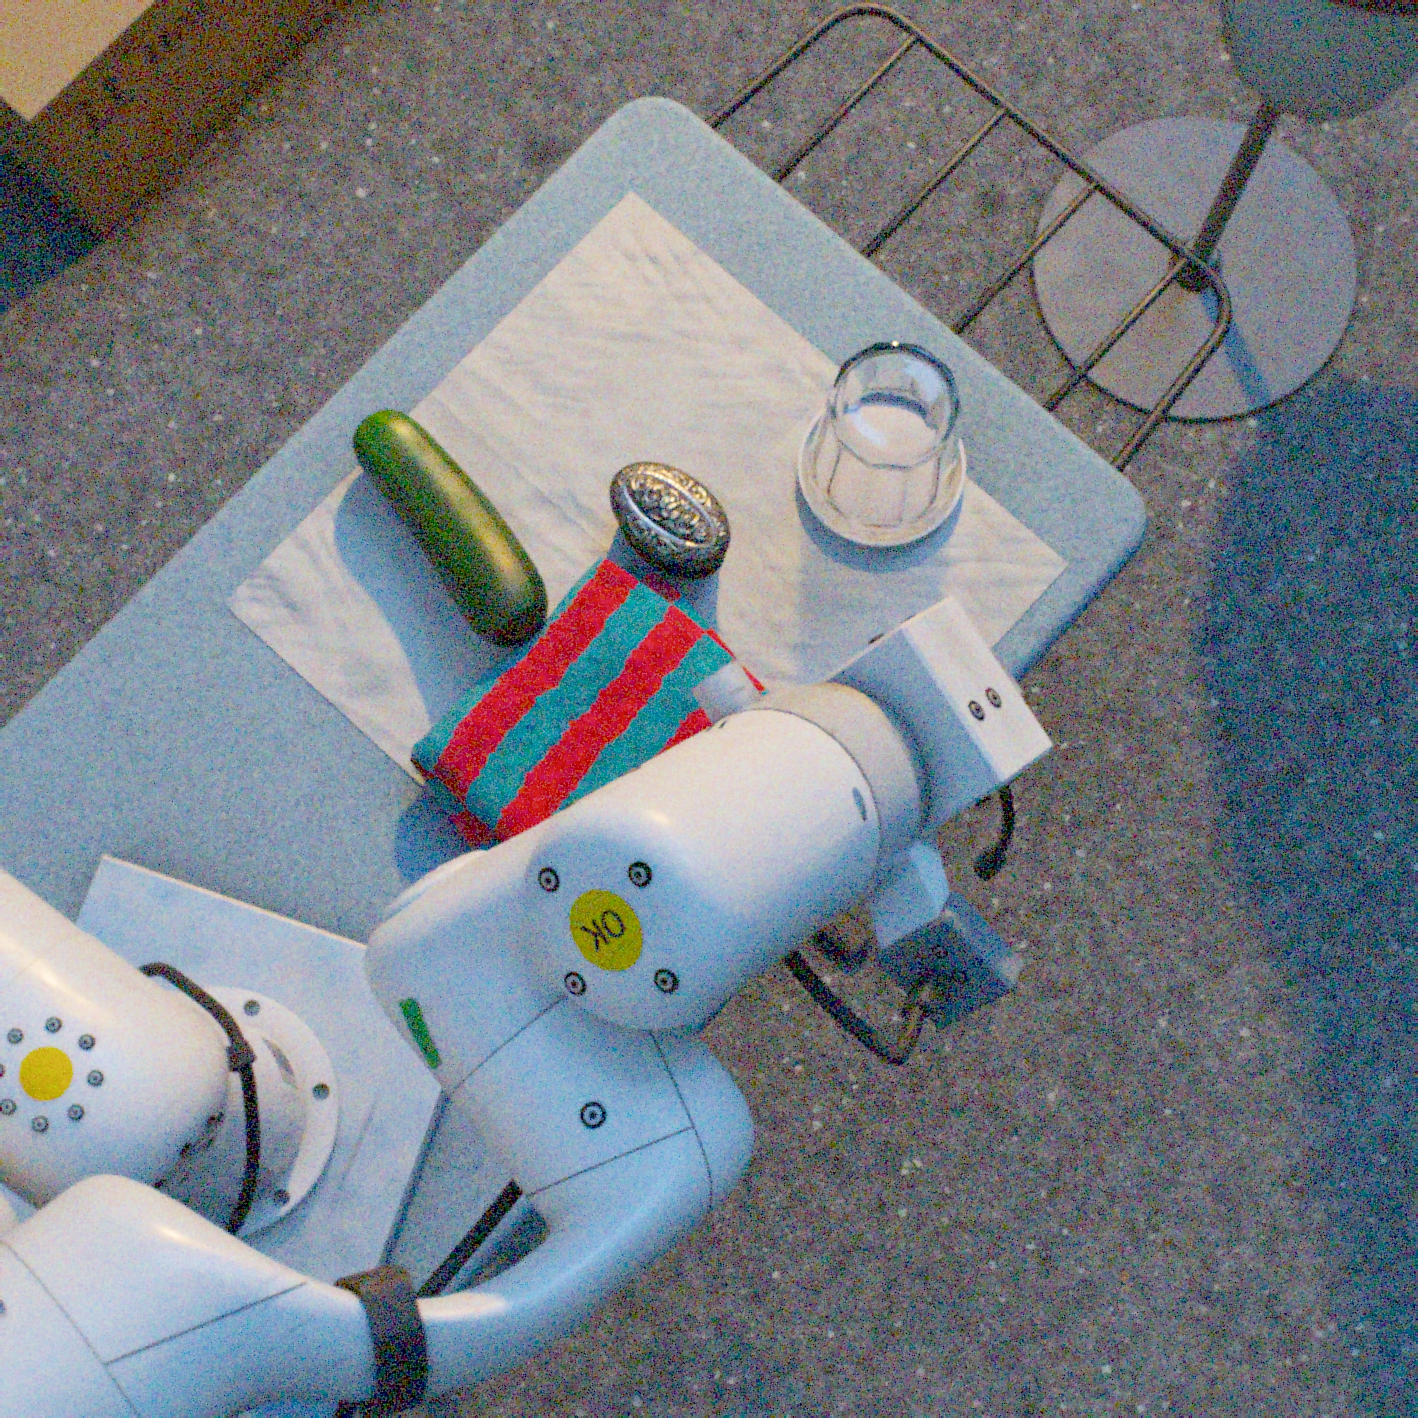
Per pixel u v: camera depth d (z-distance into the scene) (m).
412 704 1.292
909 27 1.392
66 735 1.290
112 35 2.053
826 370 1.329
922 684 0.821
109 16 2.057
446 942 0.763
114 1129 0.926
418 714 1.291
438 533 1.267
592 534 1.311
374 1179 1.227
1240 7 1.623
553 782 1.248
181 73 2.178
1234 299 2.262
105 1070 0.929
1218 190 2.115
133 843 1.278
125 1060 0.934
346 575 1.307
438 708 1.292
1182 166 2.289
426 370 1.332
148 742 1.289
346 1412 0.781
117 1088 0.929
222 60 2.219
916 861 0.833
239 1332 0.707
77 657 1.302
